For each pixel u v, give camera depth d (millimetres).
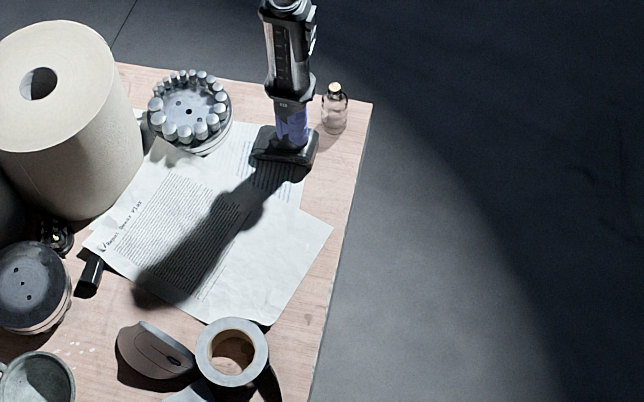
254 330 1018
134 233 1116
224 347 1046
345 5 2345
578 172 2101
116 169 1079
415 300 1941
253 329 1018
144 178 1151
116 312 1065
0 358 1031
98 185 1069
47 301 1013
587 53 2282
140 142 1148
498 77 2235
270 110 1209
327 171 1164
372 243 2006
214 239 1113
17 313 1005
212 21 2316
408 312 1927
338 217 1132
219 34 2294
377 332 1904
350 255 1992
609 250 2000
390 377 1855
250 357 1041
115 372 1028
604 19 2344
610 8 2365
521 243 2008
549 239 2014
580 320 1916
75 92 980
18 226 1097
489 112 2182
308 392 1021
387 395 1836
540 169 2104
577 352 1880
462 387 1844
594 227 2029
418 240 2011
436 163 2109
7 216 1057
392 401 1829
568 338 1896
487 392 1838
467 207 2052
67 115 964
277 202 1140
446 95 2204
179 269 1093
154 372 1013
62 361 974
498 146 2134
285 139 1112
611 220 2039
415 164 2107
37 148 942
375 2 2351
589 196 2069
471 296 1945
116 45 2279
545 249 2001
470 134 2149
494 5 2355
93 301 1072
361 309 1930
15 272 1033
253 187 1150
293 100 1004
